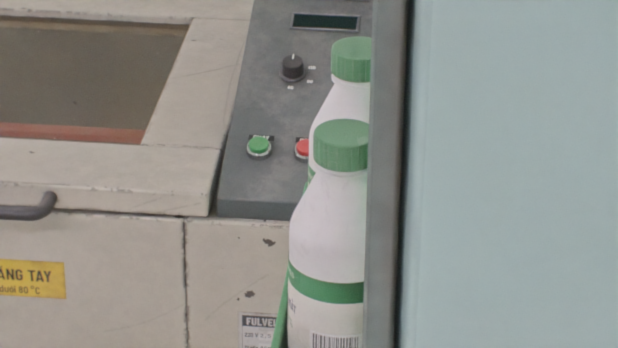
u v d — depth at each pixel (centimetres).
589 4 52.7
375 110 55.2
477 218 56.8
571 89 54.2
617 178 55.6
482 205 56.6
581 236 56.8
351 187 95.7
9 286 187.0
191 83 204.2
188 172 183.1
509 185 56.1
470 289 58.2
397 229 57.6
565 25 53.1
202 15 224.0
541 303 58.2
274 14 202.6
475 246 57.4
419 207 57.0
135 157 186.2
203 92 201.9
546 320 58.5
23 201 181.5
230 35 217.9
